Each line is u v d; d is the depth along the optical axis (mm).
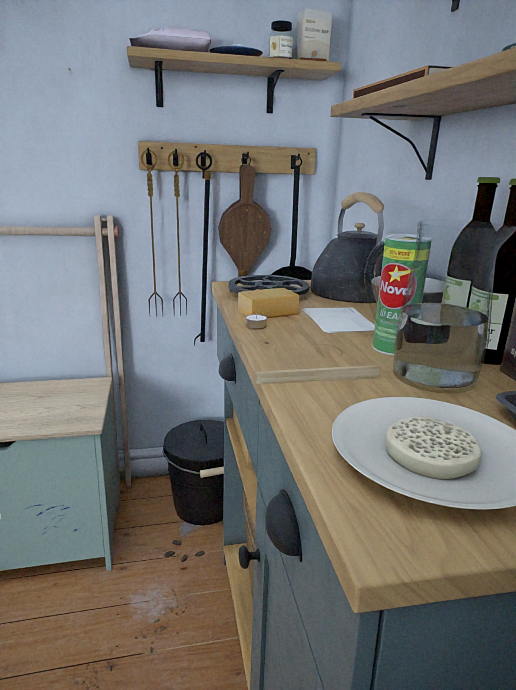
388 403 574
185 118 1502
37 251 1551
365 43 1393
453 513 422
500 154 871
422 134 1116
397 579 354
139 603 1362
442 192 1046
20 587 1406
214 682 1167
